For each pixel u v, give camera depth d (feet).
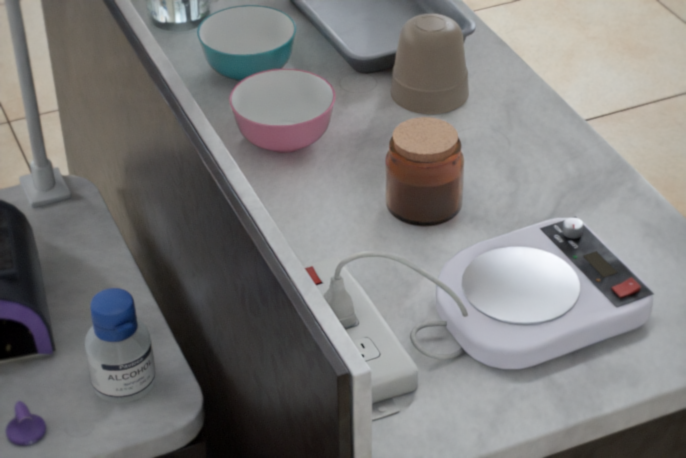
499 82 5.585
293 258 4.043
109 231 5.646
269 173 5.144
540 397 4.249
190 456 4.927
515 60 5.708
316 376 3.831
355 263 4.744
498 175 5.112
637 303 4.417
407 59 5.346
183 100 4.681
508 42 11.519
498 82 5.585
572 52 11.383
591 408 4.210
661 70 11.154
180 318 5.366
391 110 5.446
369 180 5.101
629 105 10.782
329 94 5.254
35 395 4.944
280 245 4.089
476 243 4.663
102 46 5.396
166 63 4.860
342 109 5.457
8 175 10.221
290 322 3.933
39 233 5.643
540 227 4.716
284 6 6.072
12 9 5.328
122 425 4.827
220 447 5.299
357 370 3.687
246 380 4.616
